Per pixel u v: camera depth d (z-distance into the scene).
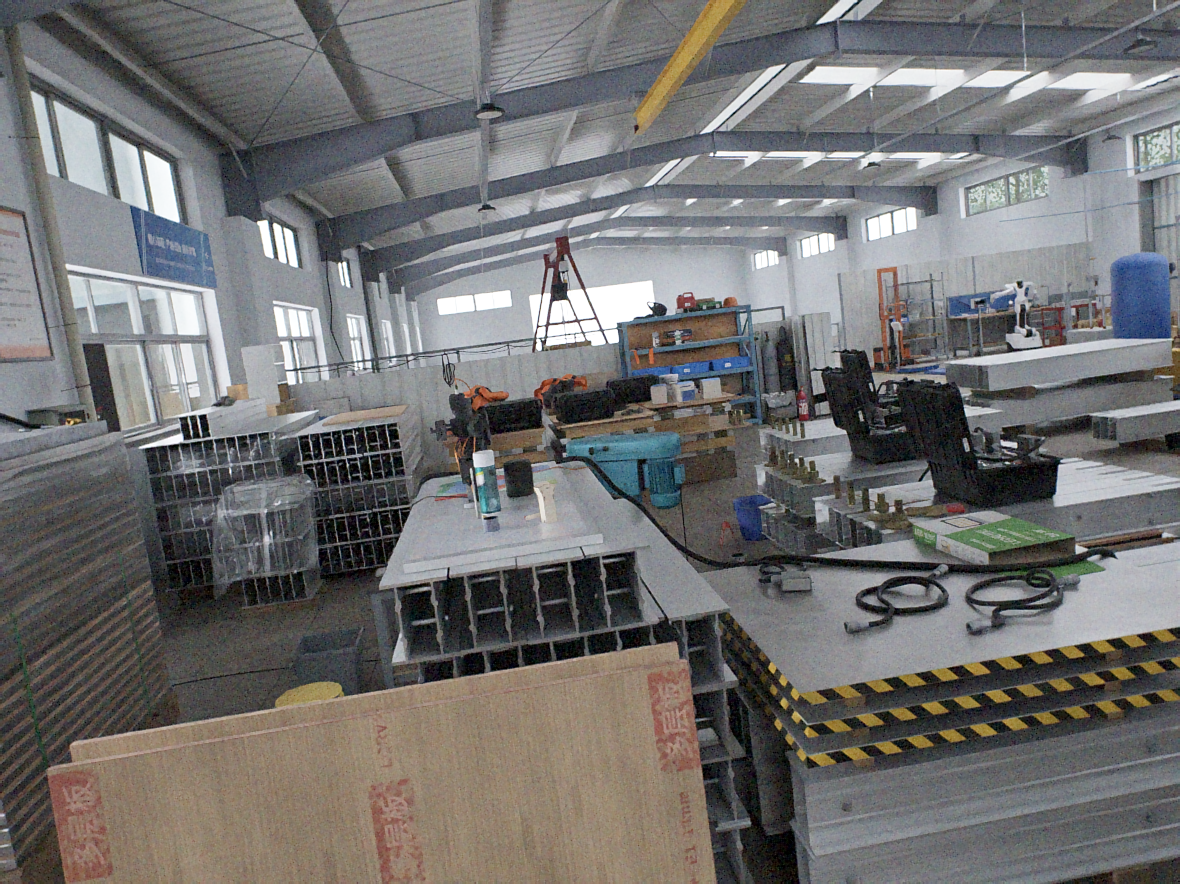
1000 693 2.010
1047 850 2.124
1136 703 2.056
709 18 7.645
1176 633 2.046
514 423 7.236
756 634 2.329
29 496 3.062
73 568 3.301
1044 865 2.129
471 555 2.107
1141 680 2.120
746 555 5.388
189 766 1.151
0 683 2.748
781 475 5.152
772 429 7.045
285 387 9.168
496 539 2.218
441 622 2.097
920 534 2.949
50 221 5.759
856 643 2.185
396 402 11.317
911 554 2.844
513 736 1.197
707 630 2.257
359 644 3.909
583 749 1.208
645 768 1.219
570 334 11.487
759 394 11.218
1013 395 8.191
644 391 8.320
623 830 1.218
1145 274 9.191
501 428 7.231
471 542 2.220
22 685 2.865
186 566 6.059
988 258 17.585
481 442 2.829
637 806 1.219
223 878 1.161
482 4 5.842
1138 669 2.048
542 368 11.493
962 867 2.101
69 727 3.117
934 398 3.857
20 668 2.867
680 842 1.228
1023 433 8.078
